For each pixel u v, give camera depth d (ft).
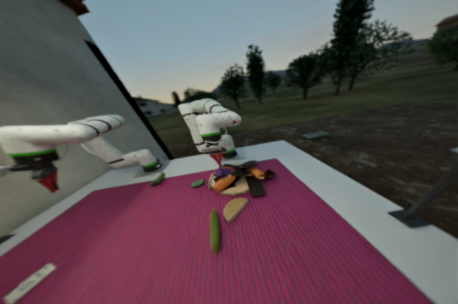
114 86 5.686
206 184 2.519
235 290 1.047
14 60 2.968
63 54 4.036
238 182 2.295
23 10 3.404
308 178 2.176
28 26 3.404
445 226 2.682
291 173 2.384
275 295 0.983
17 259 1.665
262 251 1.275
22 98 2.910
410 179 3.969
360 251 1.144
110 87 5.452
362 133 7.811
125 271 1.317
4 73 2.766
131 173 3.663
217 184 2.111
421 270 0.977
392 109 11.622
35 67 3.290
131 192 2.713
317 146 7.199
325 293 0.950
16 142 1.389
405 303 0.851
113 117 2.581
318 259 1.142
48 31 3.824
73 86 4.037
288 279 1.054
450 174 0.943
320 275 1.044
